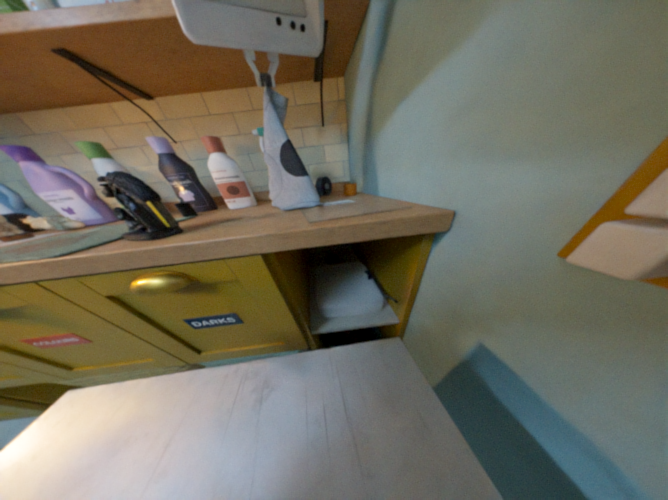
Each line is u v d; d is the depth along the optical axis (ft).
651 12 0.271
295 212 1.120
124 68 1.299
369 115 1.354
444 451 0.378
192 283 0.864
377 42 1.034
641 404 0.359
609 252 0.262
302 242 0.744
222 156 1.487
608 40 0.311
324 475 0.365
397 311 1.479
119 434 0.468
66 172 1.524
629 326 0.354
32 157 1.459
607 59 0.316
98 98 1.624
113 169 1.465
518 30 0.424
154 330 1.094
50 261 0.697
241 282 0.888
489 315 0.671
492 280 0.628
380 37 0.994
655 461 0.357
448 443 0.388
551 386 0.514
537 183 0.448
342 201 1.300
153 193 0.769
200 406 0.509
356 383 0.520
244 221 1.014
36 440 0.475
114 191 0.772
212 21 0.697
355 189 1.685
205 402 0.517
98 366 1.367
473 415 0.886
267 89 0.973
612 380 0.392
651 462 0.362
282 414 0.470
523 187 0.480
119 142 1.904
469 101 0.575
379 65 1.065
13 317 0.942
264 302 1.010
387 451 0.387
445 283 0.885
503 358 0.650
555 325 0.474
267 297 0.983
